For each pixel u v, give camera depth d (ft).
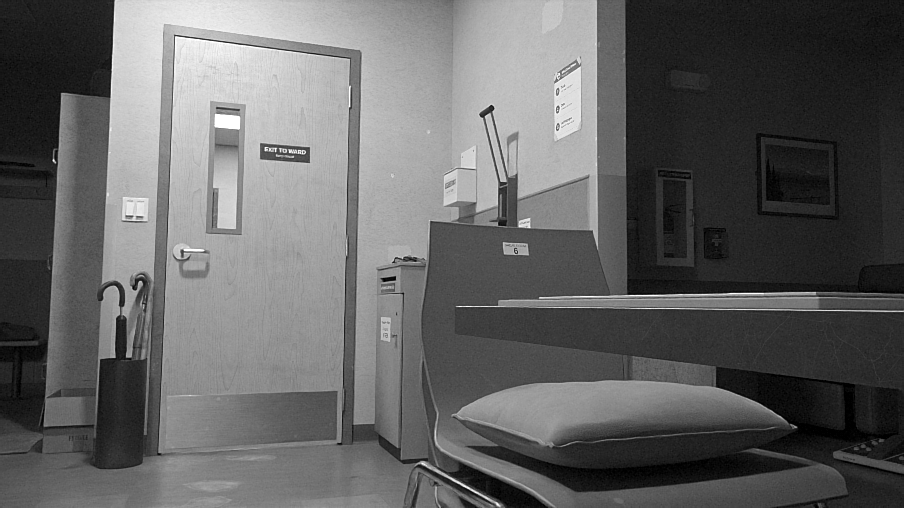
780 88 16.124
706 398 2.921
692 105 15.276
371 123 12.851
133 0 11.640
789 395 13.975
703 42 15.483
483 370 3.779
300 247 12.257
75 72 19.318
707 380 8.690
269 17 12.361
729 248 15.356
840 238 16.429
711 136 15.391
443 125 13.318
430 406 3.627
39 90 18.999
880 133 17.037
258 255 12.013
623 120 8.474
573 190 8.828
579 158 8.716
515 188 10.418
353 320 12.460
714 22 15.619
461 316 2.211
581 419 2.647
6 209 18.560
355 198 12.616
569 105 9.001
